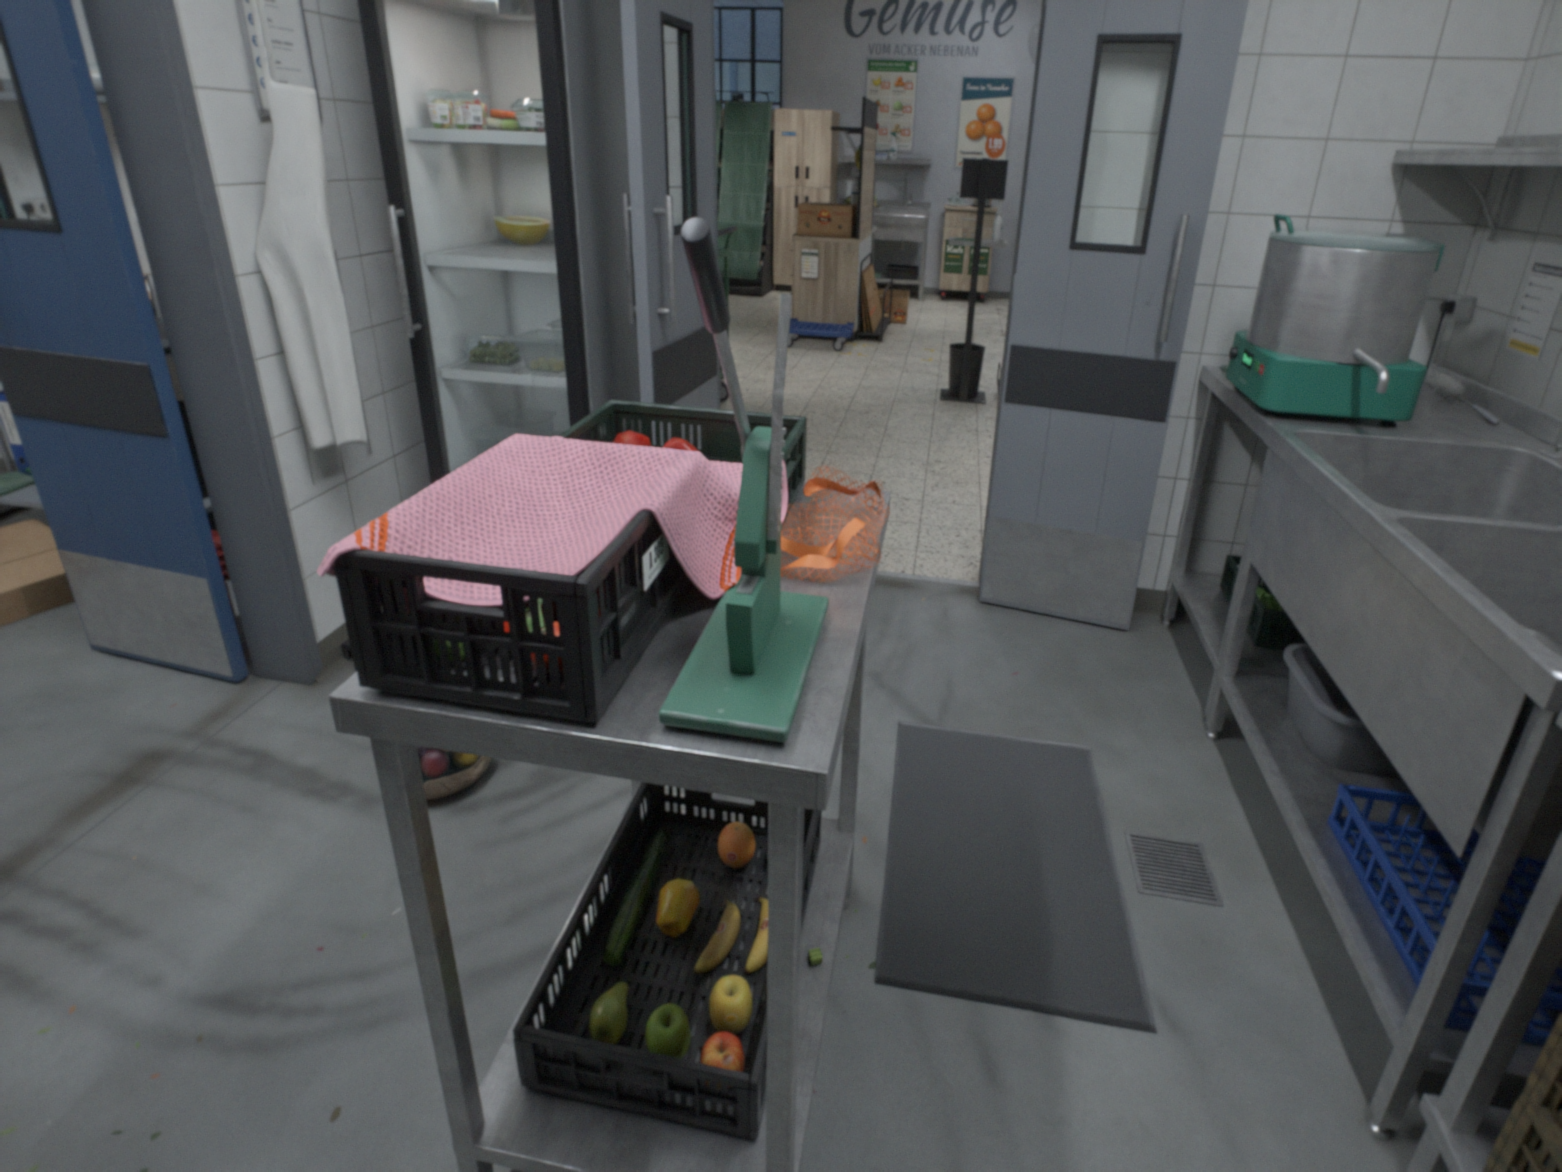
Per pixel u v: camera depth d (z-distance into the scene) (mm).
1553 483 1974
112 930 1790
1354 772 2067
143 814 2094
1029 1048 1625
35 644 2757
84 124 2002
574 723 910
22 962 1714
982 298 9856
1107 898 1955
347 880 1932
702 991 1455
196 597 2492
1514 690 1213
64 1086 1497
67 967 1708
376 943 1784
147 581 2527
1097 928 1877
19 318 2287
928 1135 1474
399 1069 1545
